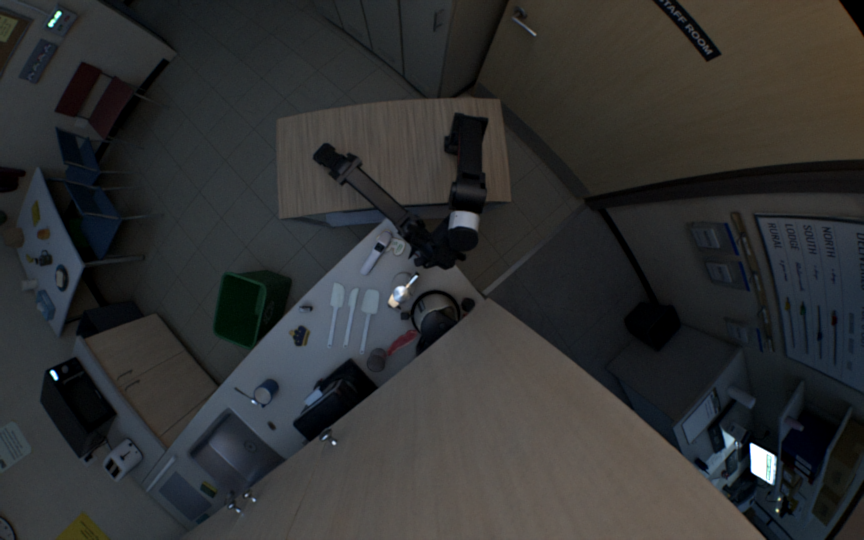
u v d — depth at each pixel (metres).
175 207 2.028
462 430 0.338
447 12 0.810
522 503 0.198
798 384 0.776
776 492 0.889
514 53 1.106
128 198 2.008
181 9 1.540
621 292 2.059
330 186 1.162
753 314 0.994
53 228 1.358
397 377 0.675
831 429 0.517
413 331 1.230
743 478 1.372
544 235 1.998
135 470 1.543
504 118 1.752
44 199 1.304
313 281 2.135
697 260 1.258
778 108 0.303
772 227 0.635
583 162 1.491
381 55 1.593
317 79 1.786
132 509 1.410
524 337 0.402
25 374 1.186
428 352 0.658
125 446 1.404
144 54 1.416
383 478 0.370
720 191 0.792
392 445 0.430
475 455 0.286
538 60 1.039
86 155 1.480
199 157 1.933
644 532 0.113
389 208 0.842
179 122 1.856
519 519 0.187
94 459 1.386
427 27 0.991
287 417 1.356
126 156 1.914
